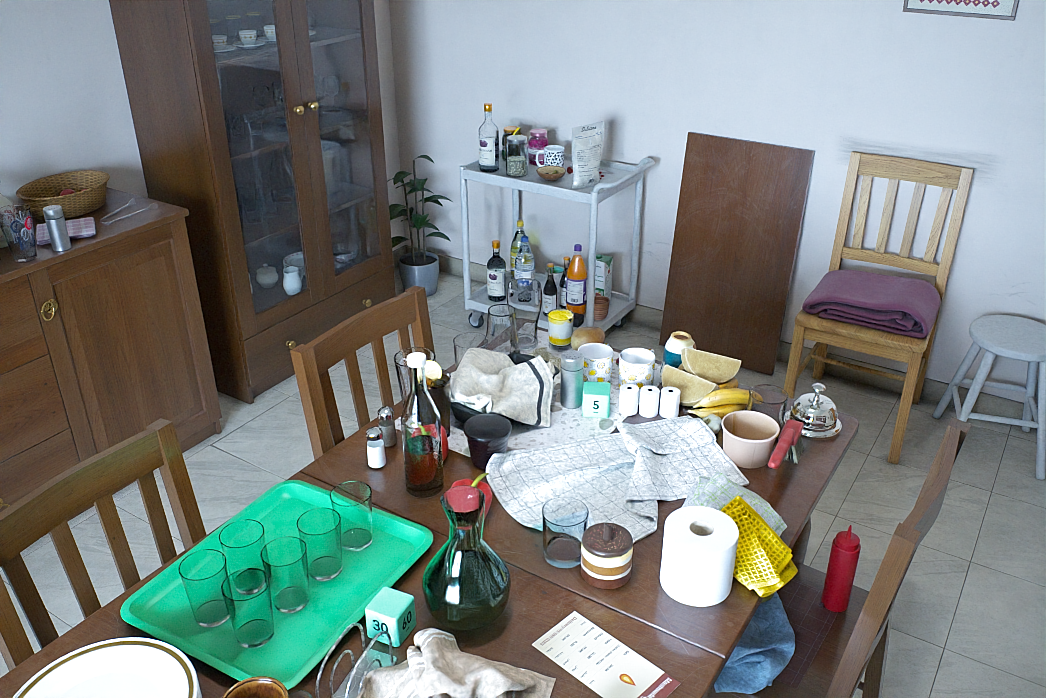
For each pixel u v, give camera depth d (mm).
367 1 3425
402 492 1745
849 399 3491
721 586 1463
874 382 3567
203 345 3103
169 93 2995
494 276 3921
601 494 1730
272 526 1652
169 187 3201
